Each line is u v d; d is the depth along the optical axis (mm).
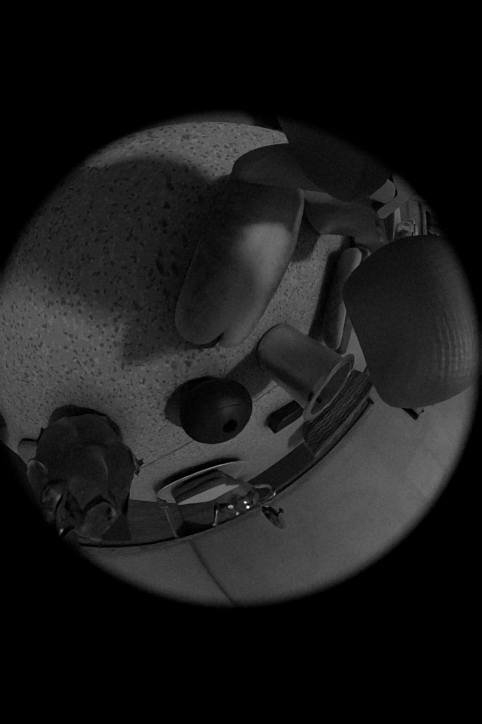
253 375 159
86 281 55
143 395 109
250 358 145
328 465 791
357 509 484
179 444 163
